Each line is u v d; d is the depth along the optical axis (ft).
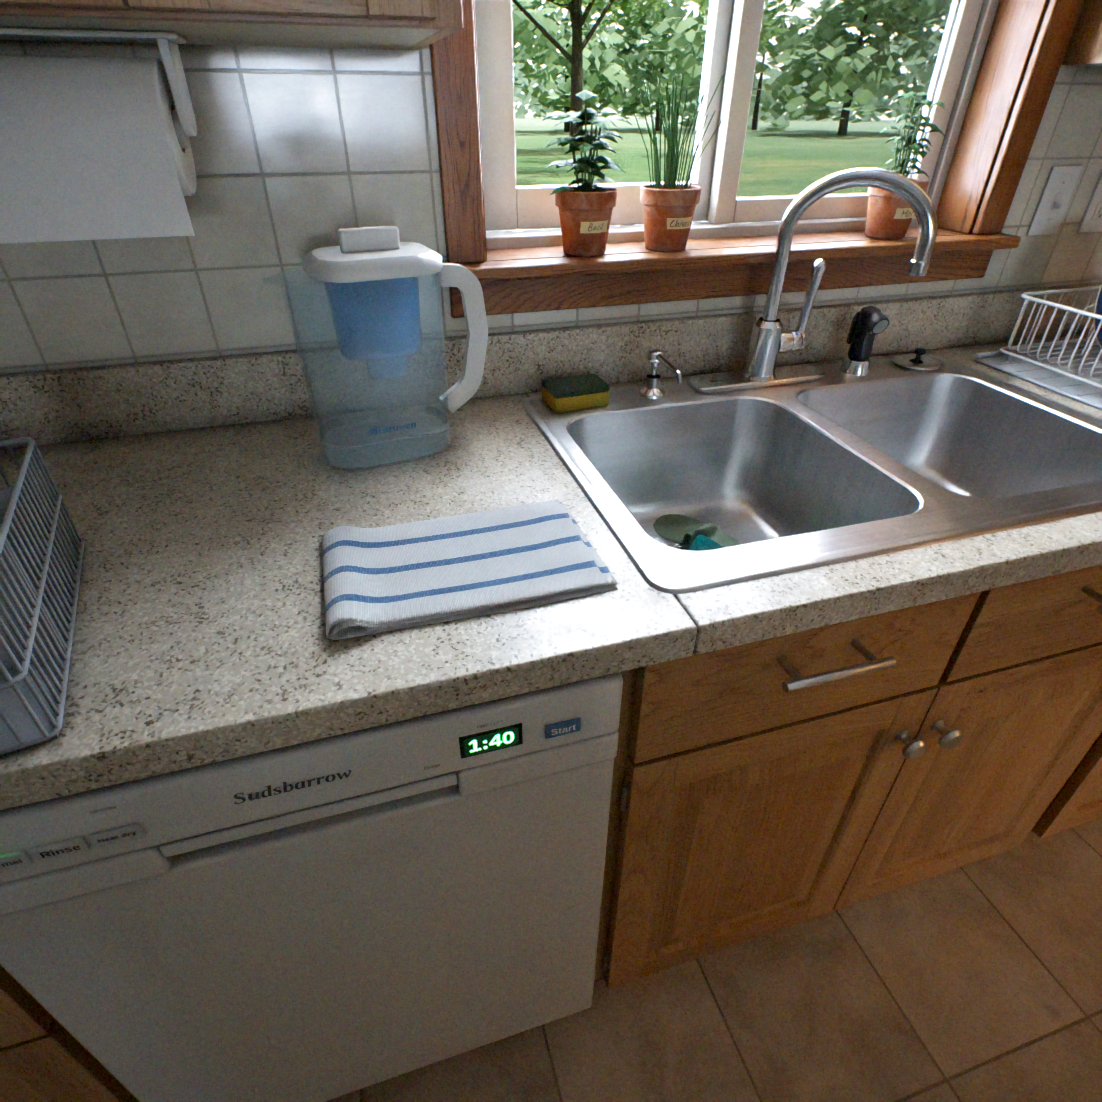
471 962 2.769
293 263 2.947
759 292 3.684
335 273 2.358
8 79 1.916
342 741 1.829
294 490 2.675
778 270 3.350
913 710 2.844
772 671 2.383
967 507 2.566
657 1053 3.584
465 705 1.871
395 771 1.950
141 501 2.597
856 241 3.696
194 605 2.062
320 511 2.539
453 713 1.909
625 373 3.684
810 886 3.632
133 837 1.771
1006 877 4.408
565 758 2.159
